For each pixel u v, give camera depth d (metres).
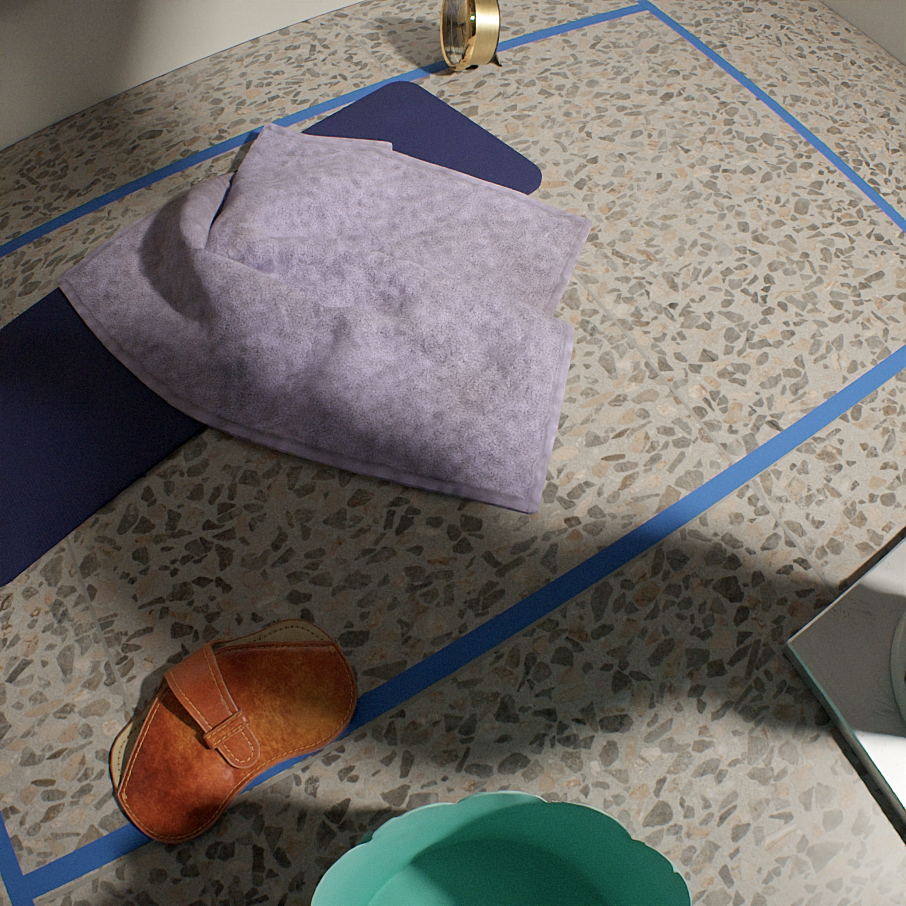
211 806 0.414
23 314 0.591
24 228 0.646
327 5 0.801
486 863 0.406
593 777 0.431
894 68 0.798
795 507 0.516
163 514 0.510
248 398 0.548
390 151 0.670
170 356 0.564
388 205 0.639
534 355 0.554
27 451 0.528
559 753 0.438
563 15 0.810
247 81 0.745
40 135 0.714
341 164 0.648
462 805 0.325
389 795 0.425
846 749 0.433
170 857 0.403
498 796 0.317
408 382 0.558
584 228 0.635
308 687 0.445
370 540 0.503
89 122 0.720
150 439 0.534
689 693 0.454
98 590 0.482
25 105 0.686
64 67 0.682
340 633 0.473
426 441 0.535
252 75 0.750
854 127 0.730
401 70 0.750
